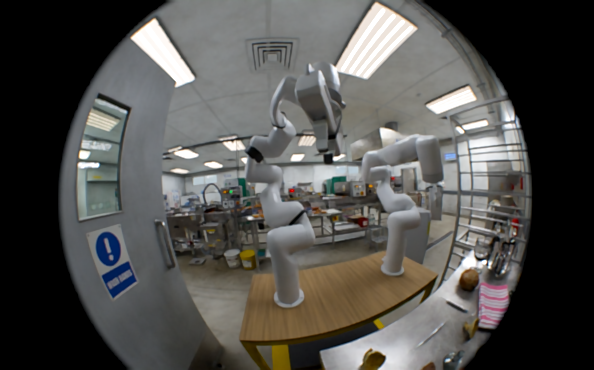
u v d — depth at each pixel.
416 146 0.272
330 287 0.514
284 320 0.357
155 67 0.228
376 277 0.517
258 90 1.743
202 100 1.624
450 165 2.902
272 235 0.411
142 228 0.361
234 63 1.072
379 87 1.552
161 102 0.391
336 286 0.514
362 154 2.967
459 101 0.856
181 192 7.082
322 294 0.477
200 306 1.063
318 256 2.312
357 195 2.415
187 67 0.818
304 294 0.488
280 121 0.373
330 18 0.499
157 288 0.356
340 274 0.598
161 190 0.503
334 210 2.151
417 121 2.358
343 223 2.997
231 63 1.058
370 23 0.417
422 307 0.221
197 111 1.882
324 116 0.180
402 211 0.505
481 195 1.670
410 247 1.489
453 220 2.584
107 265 0.131
